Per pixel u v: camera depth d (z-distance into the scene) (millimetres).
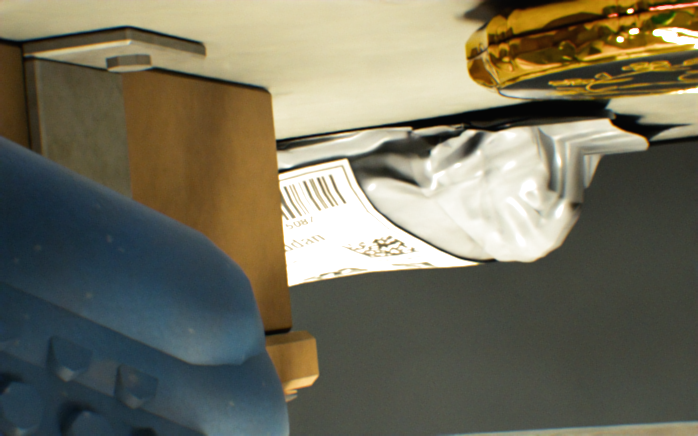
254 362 104
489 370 718
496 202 551
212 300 101
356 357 738
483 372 719
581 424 705
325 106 451
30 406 92
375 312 735
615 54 279
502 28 292
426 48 356
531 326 712
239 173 378
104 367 97
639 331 698
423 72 396
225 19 295
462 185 529
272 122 398
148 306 98
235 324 102
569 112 513
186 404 99
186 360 100
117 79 324
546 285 710
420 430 728
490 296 718
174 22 294
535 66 288
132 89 336
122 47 296
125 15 282
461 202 537
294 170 536
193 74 363
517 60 289
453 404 723
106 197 100
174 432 98
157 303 99
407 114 493
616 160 701
